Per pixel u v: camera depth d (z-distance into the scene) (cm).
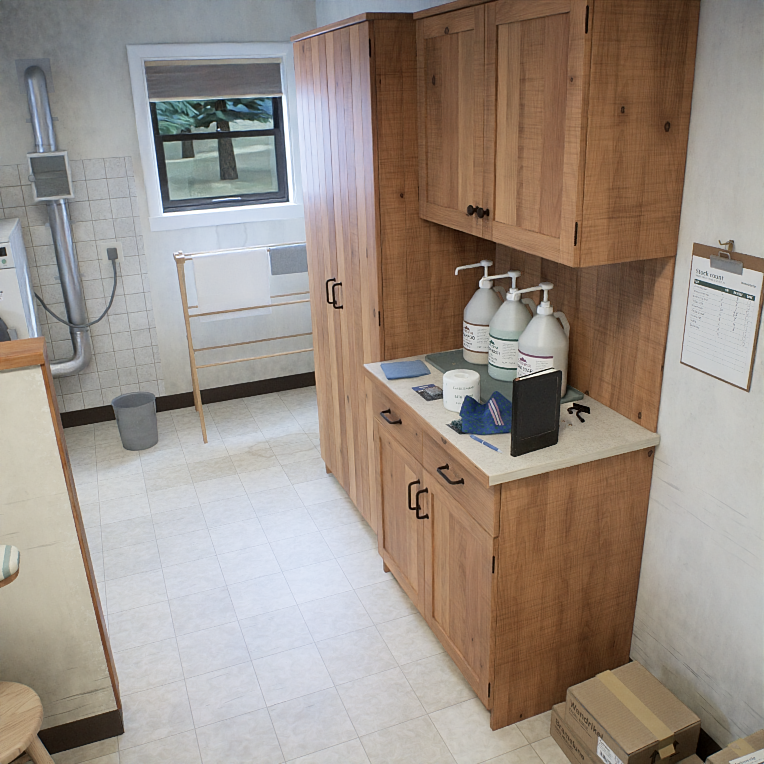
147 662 251.4
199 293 402.1
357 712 228.4
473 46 201.9
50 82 376.7
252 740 219.1
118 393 444.3
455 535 219.3
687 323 185.3
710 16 162.7
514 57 184.3
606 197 171.8
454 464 209.4
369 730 221.5
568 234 174.4
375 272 255.5
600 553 211.0
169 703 233.6
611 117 165.2
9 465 183.5
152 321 438.0
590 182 168.8
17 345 182.1
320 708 230.3
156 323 439.2
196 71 405.3
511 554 197.8
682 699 211.1
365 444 299.0
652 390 200.9
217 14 396.2
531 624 210.0
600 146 166.6
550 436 197.1
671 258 185.9
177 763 211.6
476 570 209.2
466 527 208.8
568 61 163.2
